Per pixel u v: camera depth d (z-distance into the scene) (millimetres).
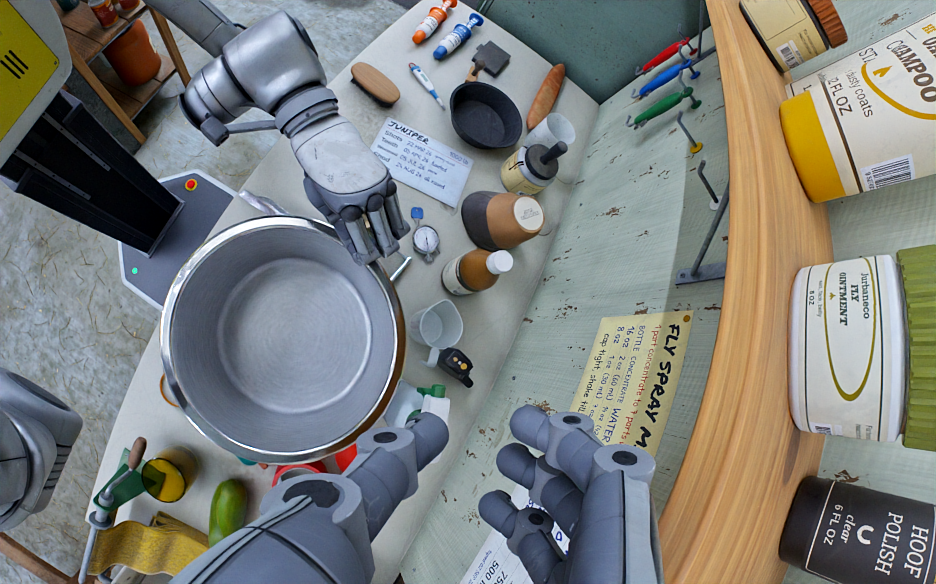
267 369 498
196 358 374
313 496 58
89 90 702
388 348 423
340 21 1544
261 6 1391
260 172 523
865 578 50
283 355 509
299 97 251
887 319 54
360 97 598
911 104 60
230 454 459
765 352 83
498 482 450
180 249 989
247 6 1362
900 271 56
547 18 695
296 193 542
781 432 89
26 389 139
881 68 71
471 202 619
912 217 110
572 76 833
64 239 986
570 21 672
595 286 501
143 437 374
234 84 235
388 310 402
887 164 83
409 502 548
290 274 526
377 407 380
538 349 556
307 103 253
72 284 993
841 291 74
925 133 59
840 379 69
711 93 406
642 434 293
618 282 454
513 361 607
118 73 900
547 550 89
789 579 104
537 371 525
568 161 759
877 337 57
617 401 349
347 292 555
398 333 398
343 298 552
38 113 230
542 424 103
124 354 1066
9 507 79
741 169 113
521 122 663
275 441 367
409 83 638
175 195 993
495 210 560
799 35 148
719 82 393
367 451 86
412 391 446
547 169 604
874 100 76
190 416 306
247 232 352
